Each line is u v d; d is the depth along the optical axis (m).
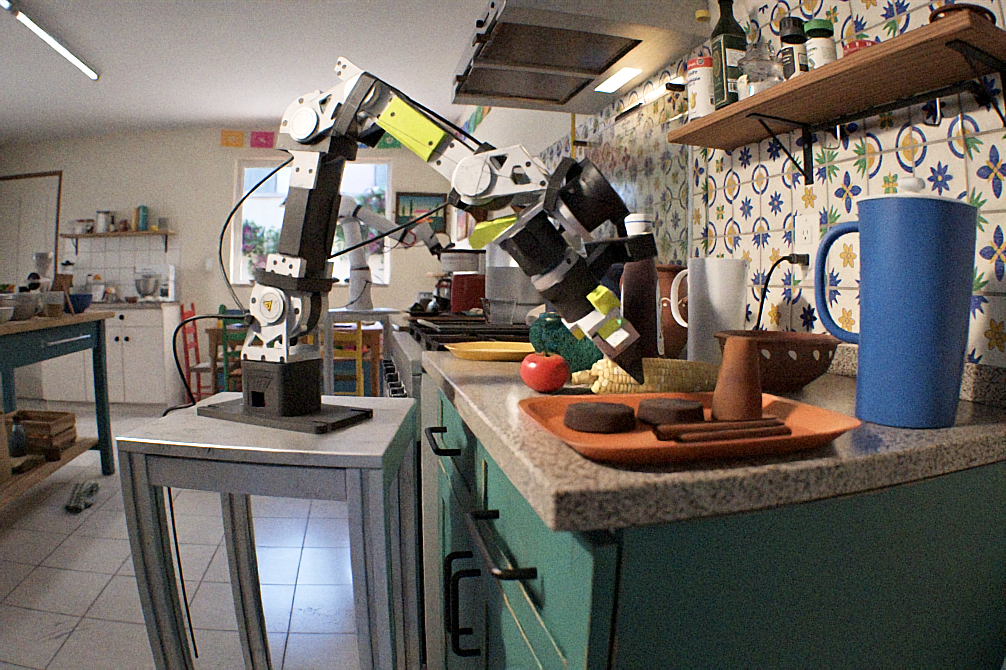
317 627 1.801
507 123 3.408
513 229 0.677
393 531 0.975
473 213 3.908
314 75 3.908
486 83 1.815
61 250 4.830
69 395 4.489
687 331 1.056
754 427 0.515
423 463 1.285
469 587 0.908
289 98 4.400
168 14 2.648
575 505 0.404
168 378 4.782
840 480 0.452
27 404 4.642
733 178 1.285
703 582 0.431
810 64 0.858
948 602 0.507
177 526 2.489
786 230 1.112
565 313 0.713
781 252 1.131
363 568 0.665
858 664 0.482
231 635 1.679
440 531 1.245
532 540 0.587
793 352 0.746
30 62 2.849
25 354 2.156
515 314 1.856
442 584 1.236
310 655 1.632
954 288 0.527
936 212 0.521
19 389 4.826
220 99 4.260
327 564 2.285
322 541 2.507
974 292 0.684
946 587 0.503
